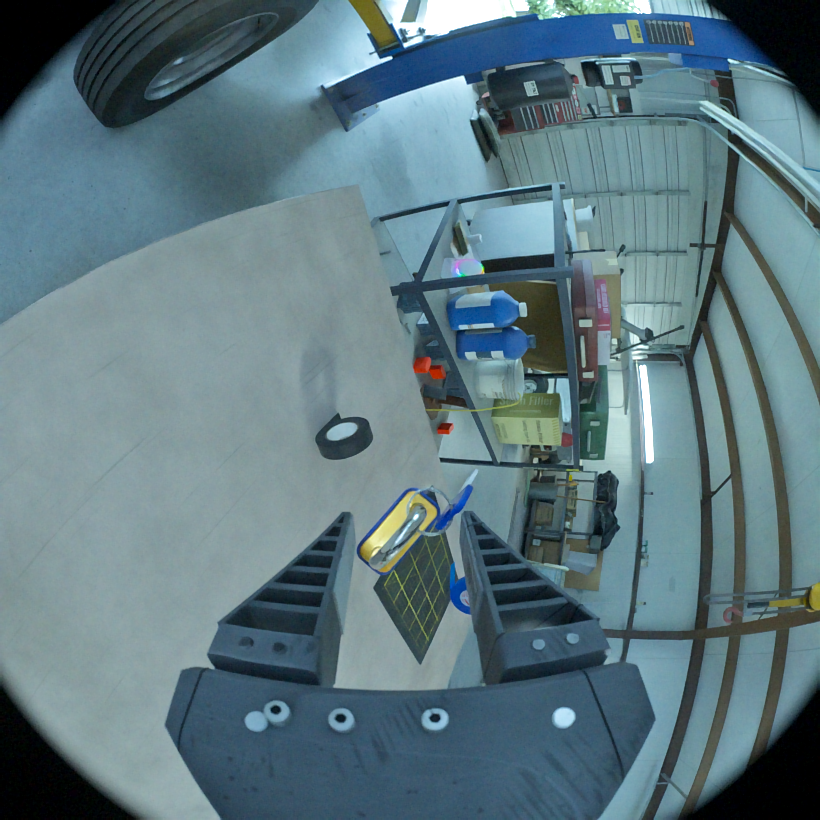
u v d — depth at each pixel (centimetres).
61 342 15.7
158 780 14.6
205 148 93.7
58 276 60.0
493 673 9.0
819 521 200.1
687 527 540.1
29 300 53.5
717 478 511.4
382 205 196.0
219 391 27.5
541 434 185.1
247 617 10.1
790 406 289.4
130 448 20.4
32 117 37.7
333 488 40.6
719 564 432.9
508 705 6.6
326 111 145.6
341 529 14.7
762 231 318.0
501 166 492.3
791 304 279.8
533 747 5.4
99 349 18.2
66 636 13.5
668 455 634.5
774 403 333.2
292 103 125.0
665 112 336.5
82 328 17.0
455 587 72.3
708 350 559.8
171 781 15.7
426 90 251.0
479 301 127.5
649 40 82.1
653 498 604.1
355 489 44.3
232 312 28.3
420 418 59.8
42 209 51.2
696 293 543.0
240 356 29.3
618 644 480.9
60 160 51.2
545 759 5.0
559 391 446.3
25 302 52.5
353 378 43.9
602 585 556.7
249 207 115.5
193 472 25.1
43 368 14.6
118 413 19.7
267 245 31.1
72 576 15.2
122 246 75.8
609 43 92.4
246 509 29.7
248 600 10.2
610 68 105.7
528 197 533.4
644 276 573.8
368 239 45.9
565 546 550.3
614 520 555.7
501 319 126.1
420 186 239.8
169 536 22.7
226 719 5.8
